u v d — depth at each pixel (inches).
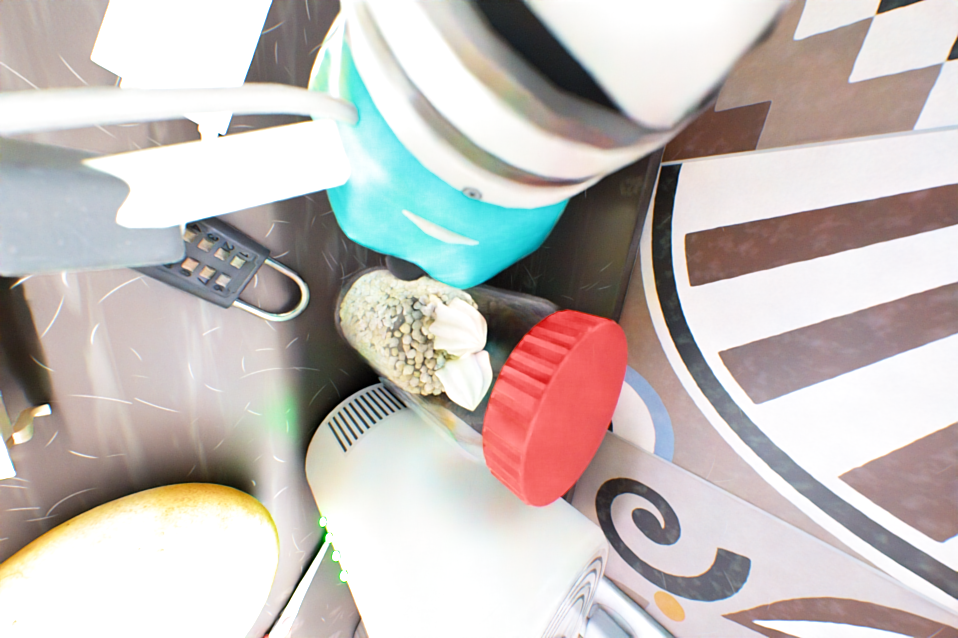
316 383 10.07
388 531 6.60
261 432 9.30
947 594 5.41
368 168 2.37
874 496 5.92
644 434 9.13
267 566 7.45
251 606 7.00
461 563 5.58
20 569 5.06
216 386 8.16
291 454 10.16
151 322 6.95
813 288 6.24
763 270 6.78
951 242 5.03
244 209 7.53
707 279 7.57
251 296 8.14
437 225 2.76
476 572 5.40
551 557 5.48
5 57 4.91
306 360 9.63
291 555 11.27
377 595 6.10
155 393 7.34
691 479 8.30
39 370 6.04
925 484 5.47
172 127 6.34
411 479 7.30
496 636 4.67
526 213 2.67
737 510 7.60
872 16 5.37
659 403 8.72
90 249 2.00
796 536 6.83
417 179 2.30
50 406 6.26
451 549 5.82
